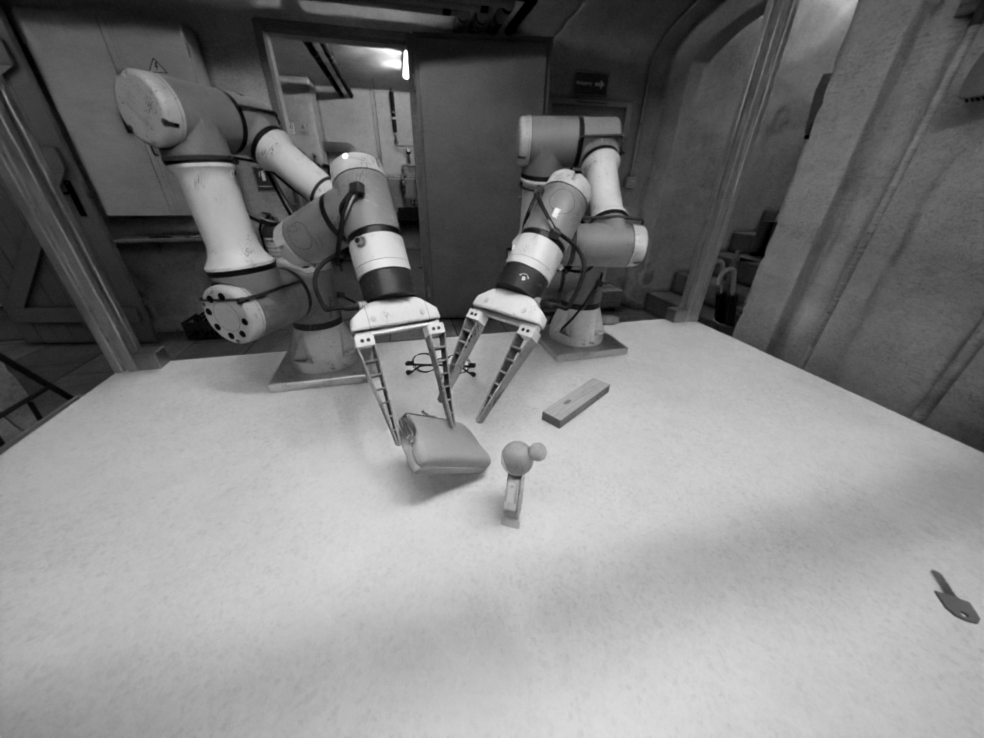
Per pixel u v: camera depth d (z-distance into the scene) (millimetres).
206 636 296
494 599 326
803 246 1424
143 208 2327
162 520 395
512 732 247
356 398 621
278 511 408
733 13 2272
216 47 2198
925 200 1119
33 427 1000
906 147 1150
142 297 2740
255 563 353
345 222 390
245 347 2644
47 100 2138
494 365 739
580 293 748
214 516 401
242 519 398
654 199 3139
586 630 304
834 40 2777
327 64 4181
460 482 451
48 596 322
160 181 2279
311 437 526
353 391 641
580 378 695
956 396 1096
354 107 5339
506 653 288
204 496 426
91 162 2166
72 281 604
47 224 568
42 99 1973
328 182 508
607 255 518
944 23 1049
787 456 503
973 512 421
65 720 249
